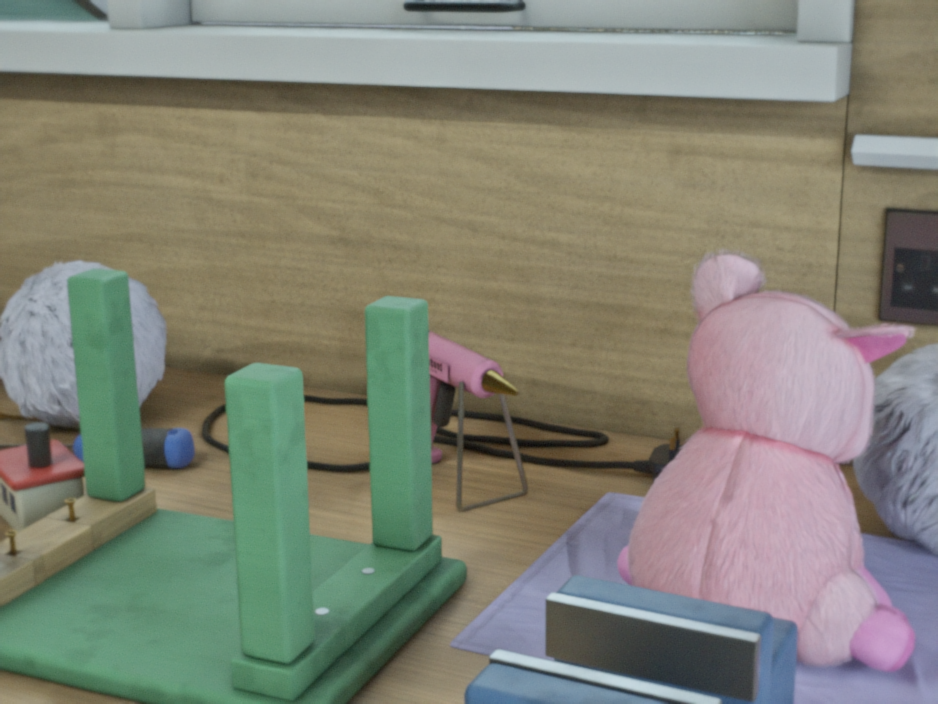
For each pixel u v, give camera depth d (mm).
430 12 1294
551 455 1189
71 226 1469
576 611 646
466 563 985
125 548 972
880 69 1071
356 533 1037
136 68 1318
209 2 1398
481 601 928
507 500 1095
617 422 1247
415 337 880
